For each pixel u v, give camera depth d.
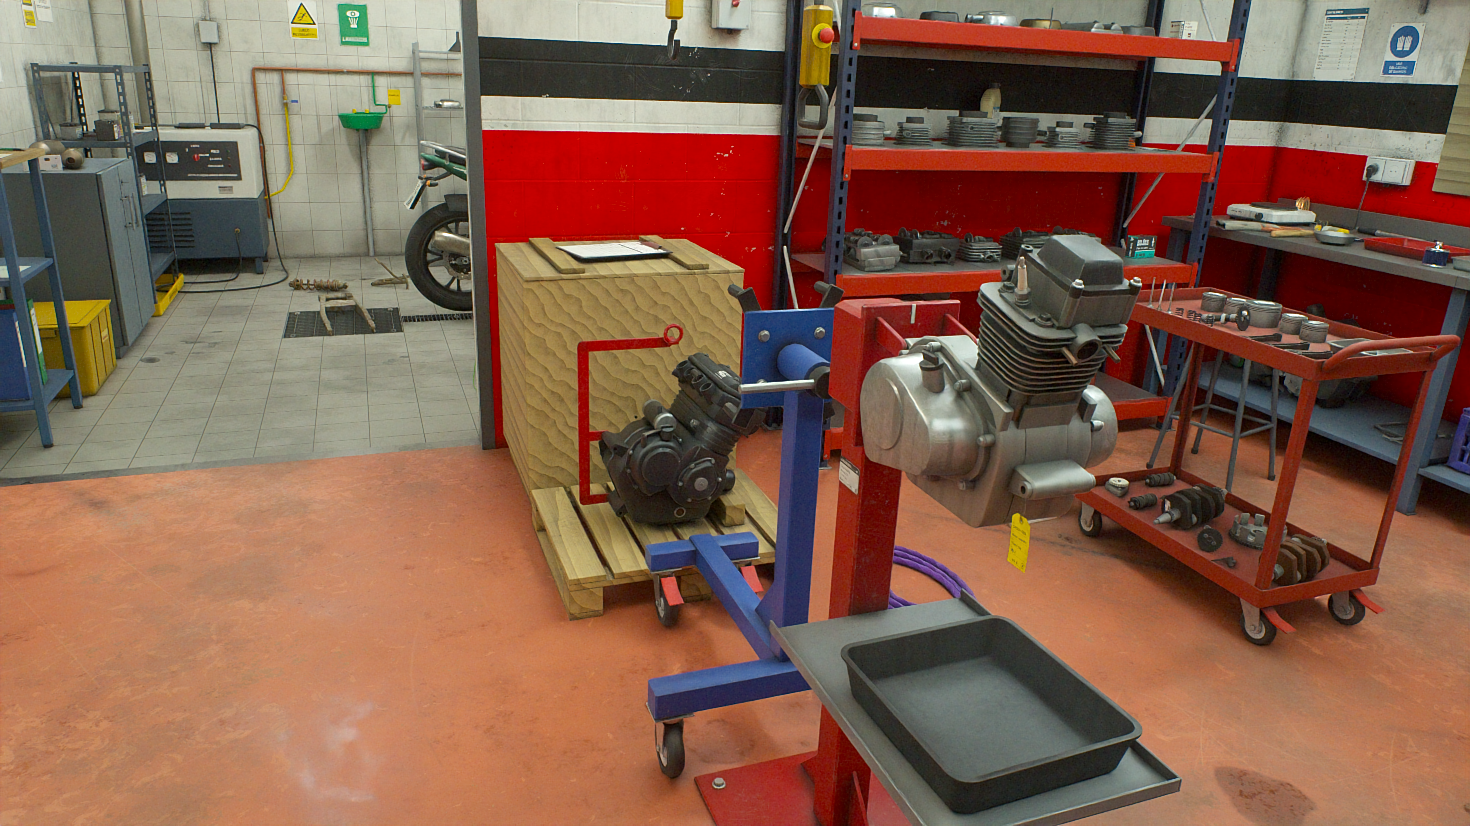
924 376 1.257
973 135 3.640
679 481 2.715
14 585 2.645
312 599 2.646
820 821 1.907
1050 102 4.107
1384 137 4.125
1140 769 1.355
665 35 3.471
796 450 1.917
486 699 2.263
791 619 2.044
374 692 2.269
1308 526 3.357
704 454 2.725
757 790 1.994
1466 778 2.125
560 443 3.115
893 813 1.947
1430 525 3.404
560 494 3.062
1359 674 2.500
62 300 3.813
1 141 4.443
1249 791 2.063
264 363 4.627
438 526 3.093
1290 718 2.312
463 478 3.458
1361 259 3.529
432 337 5.178
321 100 6.788
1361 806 2.030
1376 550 2.652
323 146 6.884
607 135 3.510
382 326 5.368
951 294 4.236
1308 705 2.364
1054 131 3.832
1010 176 4.153
